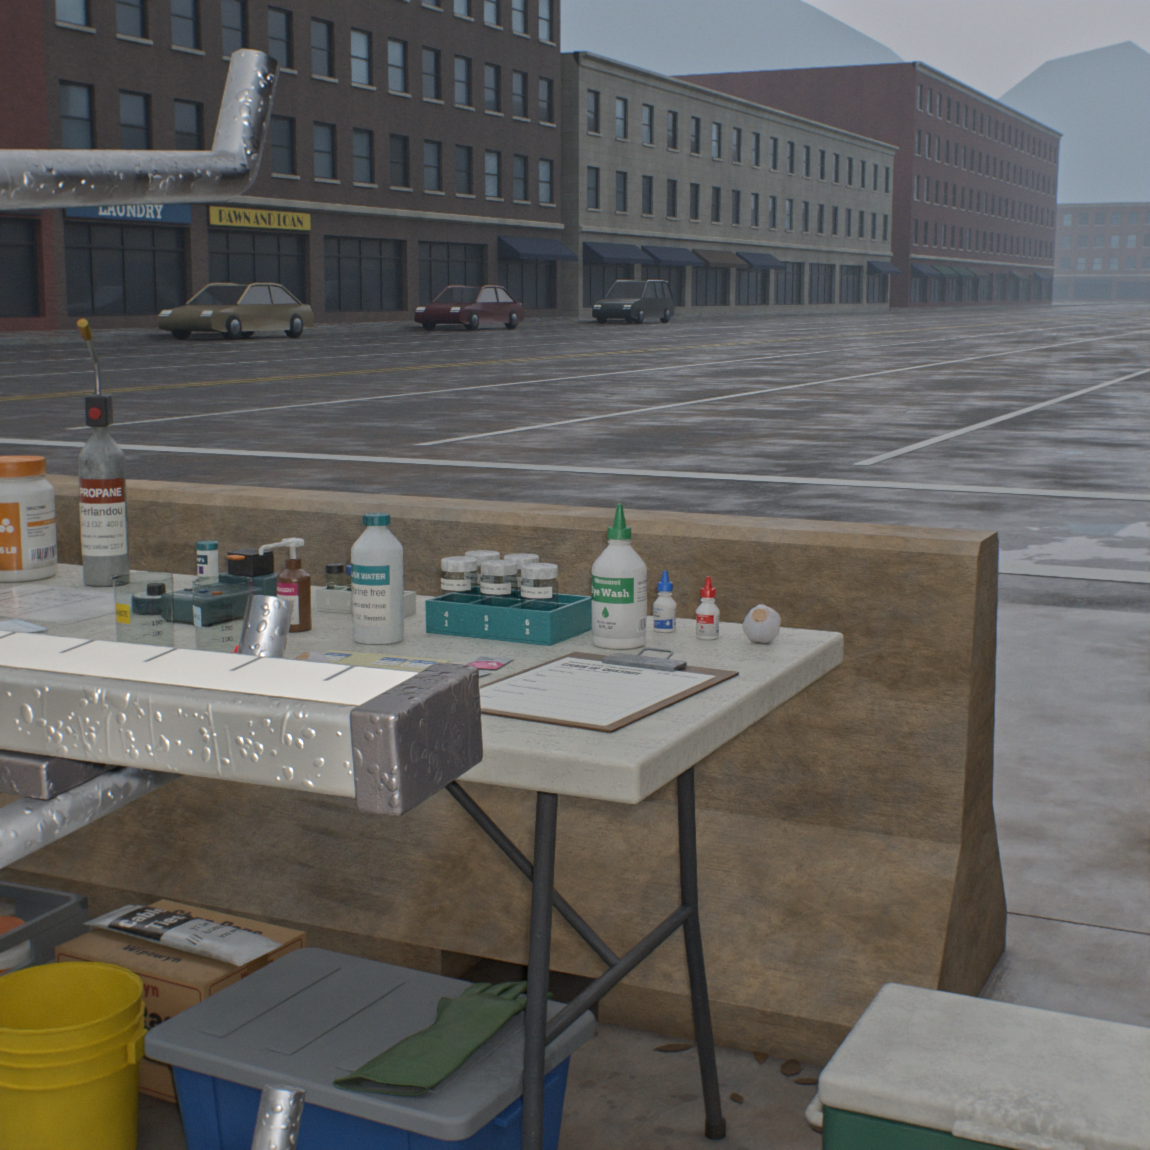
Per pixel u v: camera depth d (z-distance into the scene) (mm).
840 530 2778
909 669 2698
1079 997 2900
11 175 448
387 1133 2045
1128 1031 2038
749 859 2792
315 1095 2060
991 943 2983
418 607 2469
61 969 2441
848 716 2745
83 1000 2448
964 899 2736
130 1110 2337
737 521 2886
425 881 2986
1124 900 3364
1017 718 4807
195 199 526
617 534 2171
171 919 2648
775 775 2804
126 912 2683
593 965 2803
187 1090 2197
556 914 2869
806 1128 2443
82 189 474
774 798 2807
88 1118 2272
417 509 3082
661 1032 2754
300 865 3092
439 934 2929
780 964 2693
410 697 430
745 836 2813
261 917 3074
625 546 2177
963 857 2705
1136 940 3156
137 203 504
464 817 3018
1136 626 6143
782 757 2797
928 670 2685
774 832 2799
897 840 2719
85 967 2443
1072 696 5071
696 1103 2518
